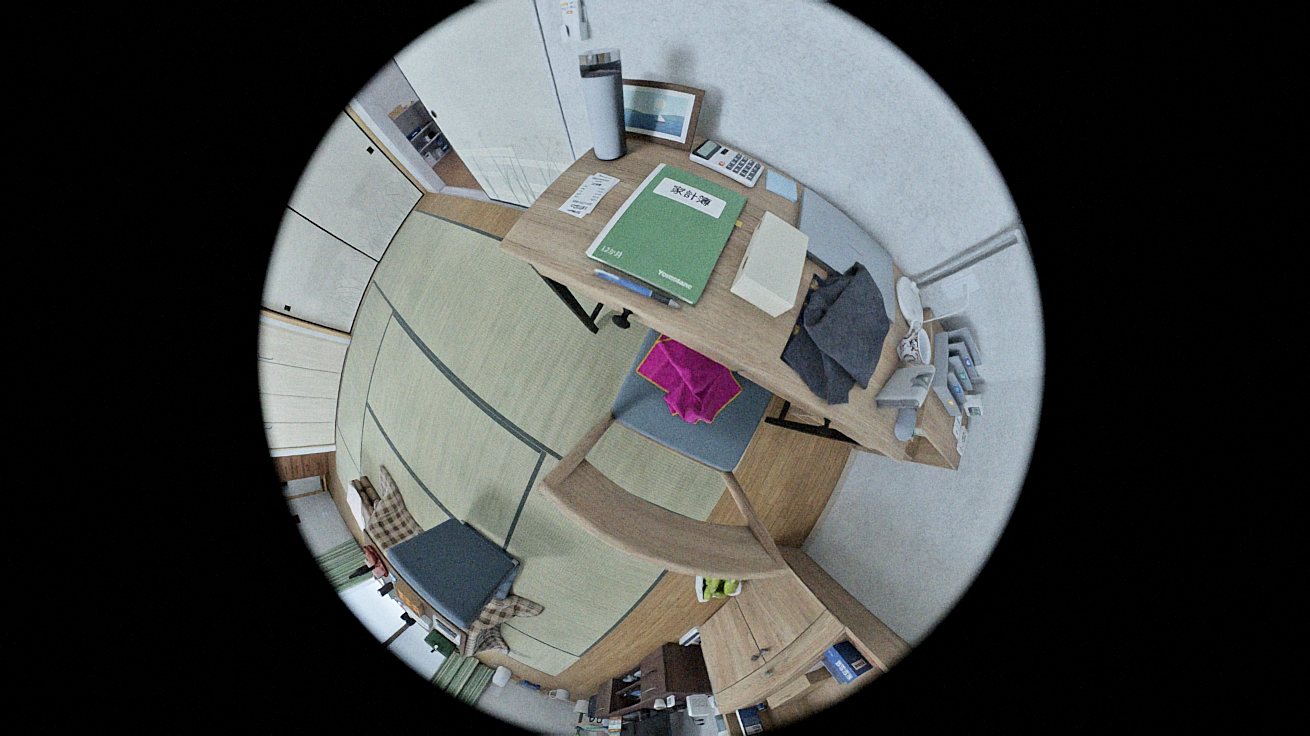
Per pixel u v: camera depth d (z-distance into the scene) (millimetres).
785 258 279
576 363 1021
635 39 168
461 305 1050
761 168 358
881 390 304
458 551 555
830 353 272
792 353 305
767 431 995
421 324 1026
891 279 330
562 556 866
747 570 216
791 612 442
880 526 517
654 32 146
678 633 770
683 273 308
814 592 450
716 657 462
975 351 214
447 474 900
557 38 156
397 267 1091
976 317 204
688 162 368
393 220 1029
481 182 967
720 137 377
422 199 1210
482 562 595
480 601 385
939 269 253
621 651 717
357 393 915
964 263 151
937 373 304
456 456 923
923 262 286
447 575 393
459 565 486
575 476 296
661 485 949
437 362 996
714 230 322
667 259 311
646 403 581
